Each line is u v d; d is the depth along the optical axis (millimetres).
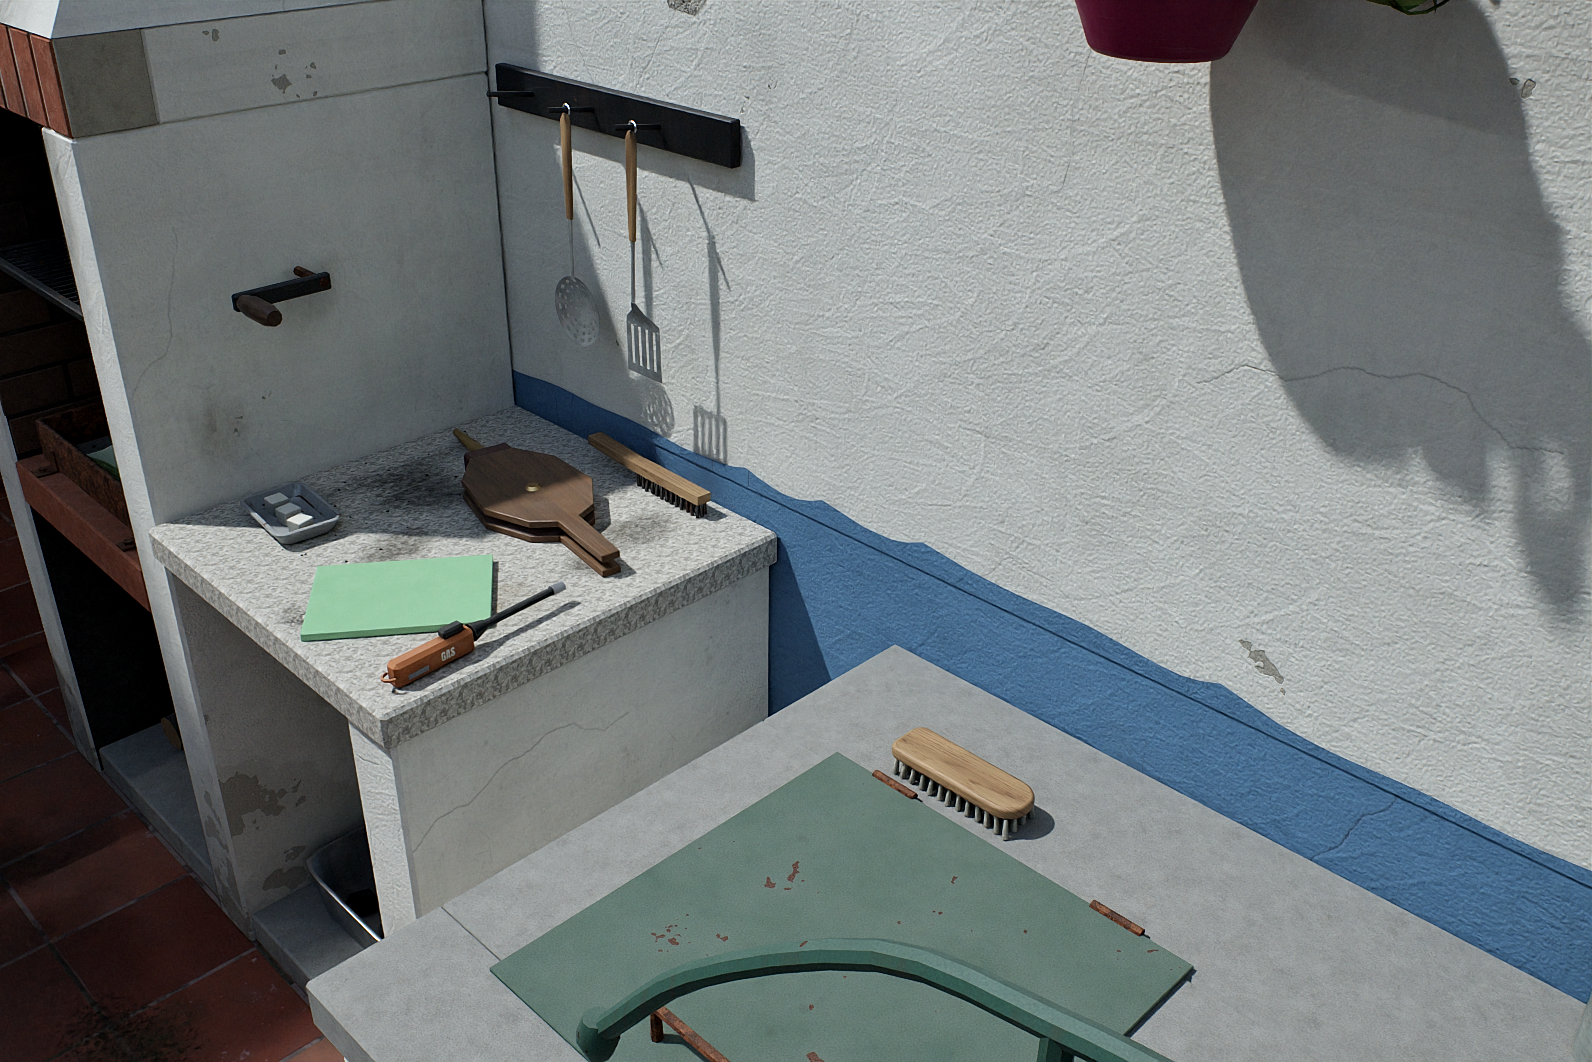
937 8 1526
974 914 1453
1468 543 1303
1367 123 1242
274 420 2083
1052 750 1707
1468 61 1166
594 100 1957
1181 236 1409
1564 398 1201
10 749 2840
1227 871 1523
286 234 1997
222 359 1992
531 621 1795
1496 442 1254
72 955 2356
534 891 1484
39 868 2538
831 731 1735
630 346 2019
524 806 1852
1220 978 1388
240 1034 2217
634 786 1998
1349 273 1299
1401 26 1195
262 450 2086
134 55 1769
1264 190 1331
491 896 1476
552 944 1408
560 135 2070
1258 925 1452
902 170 1635
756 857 1524
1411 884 1466
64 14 1705
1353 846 1502
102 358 1937
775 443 1956
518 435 2282
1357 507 1371
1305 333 1350
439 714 1672
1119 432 1541
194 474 2022
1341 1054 1307
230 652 2164
